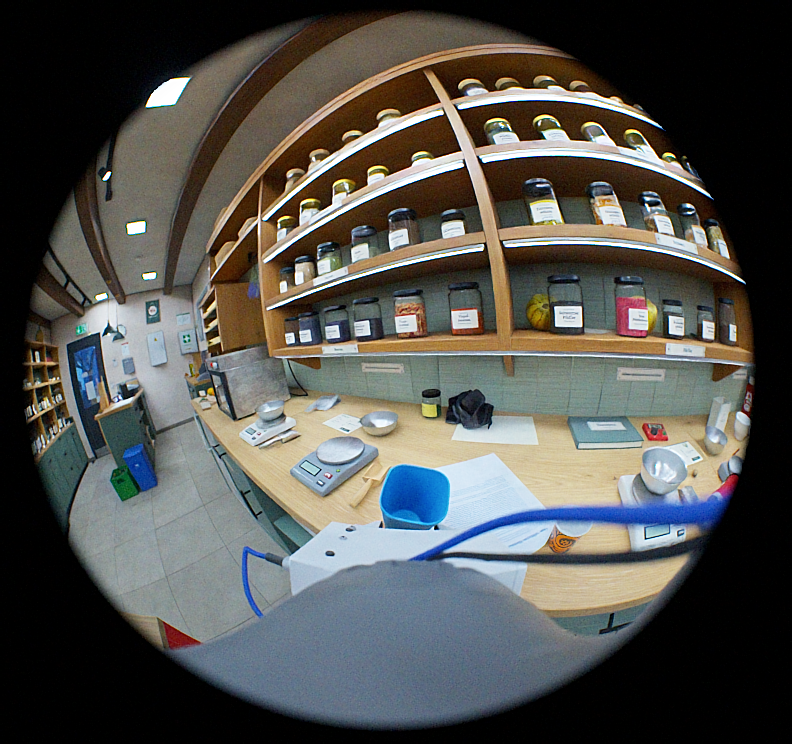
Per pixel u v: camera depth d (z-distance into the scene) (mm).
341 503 385
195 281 2818
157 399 2600
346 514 354
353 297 911
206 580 570
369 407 891
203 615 313
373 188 453
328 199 750
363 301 603
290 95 446
